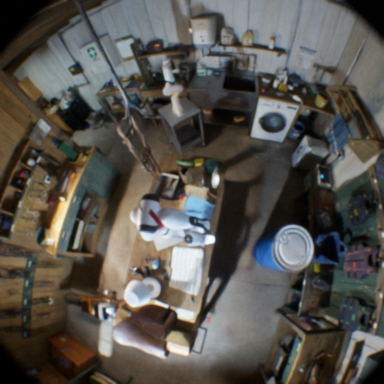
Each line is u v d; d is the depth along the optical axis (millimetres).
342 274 1179
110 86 2402
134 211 821
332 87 1198
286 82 1841
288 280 1793
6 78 621
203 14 1258
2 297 809
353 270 947
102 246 2258
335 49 1093
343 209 1408
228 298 1826
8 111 815
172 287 1242
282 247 1295
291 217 2085
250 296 1797
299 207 2042
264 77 1835
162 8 1195
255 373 1345
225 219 2200
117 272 2092
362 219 991
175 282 1244
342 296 1059
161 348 868
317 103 1636
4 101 720
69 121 3007
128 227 2321
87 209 2067
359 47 741
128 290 931
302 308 1269
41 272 1511
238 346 1557
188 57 1957
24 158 1195
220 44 1562
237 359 1479
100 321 1821
